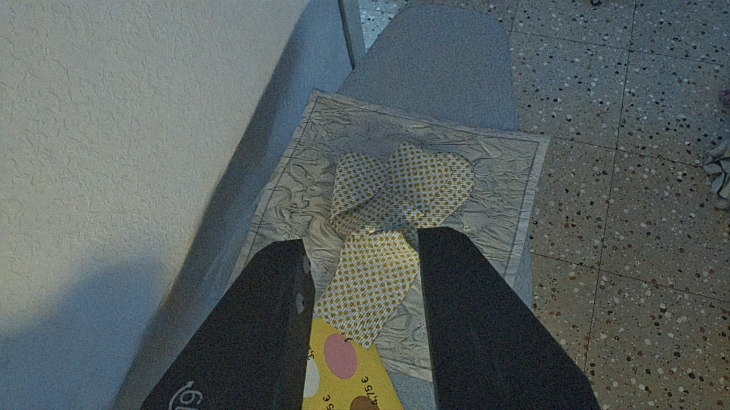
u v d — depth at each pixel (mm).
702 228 1356
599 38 1650
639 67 1586
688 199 1393
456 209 536
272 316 134
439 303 129
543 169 1486
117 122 426
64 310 418
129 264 488
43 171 365
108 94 408
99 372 482
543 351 114
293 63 748
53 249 391
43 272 387
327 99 617
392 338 491
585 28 1673
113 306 479
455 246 147
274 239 550
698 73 1550
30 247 370
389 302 502
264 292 141
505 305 126
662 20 1647
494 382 109
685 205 1388
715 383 1201
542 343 116
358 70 630
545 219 1424
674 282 1309
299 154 590
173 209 538
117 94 418
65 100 368
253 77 639
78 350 446
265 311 135
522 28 1706
